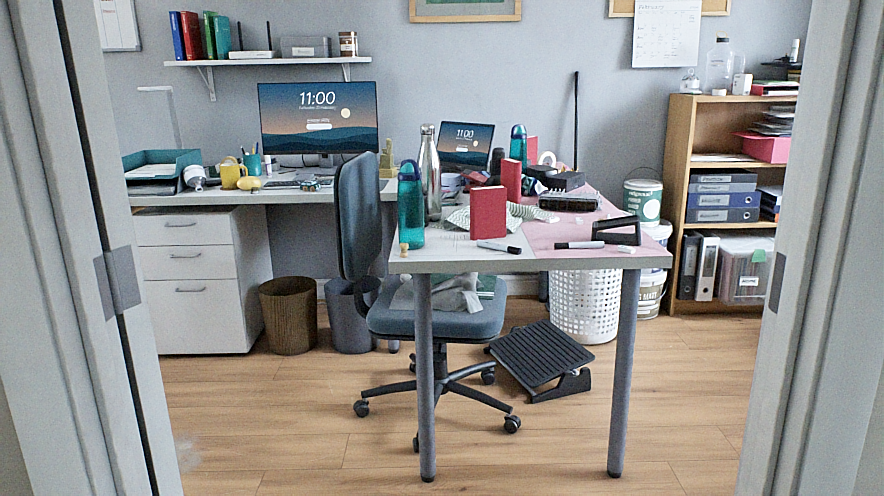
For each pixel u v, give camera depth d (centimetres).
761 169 302.2
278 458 195.9
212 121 294.2
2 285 56.6
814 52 60.8
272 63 265.3
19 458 64.3
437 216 193.2
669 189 293.9
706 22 282.8
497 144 299.3
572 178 231.1
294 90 269.2
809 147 60.2
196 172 243.8
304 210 308.6
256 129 295.6
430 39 283.7
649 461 191.1
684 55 283.7
